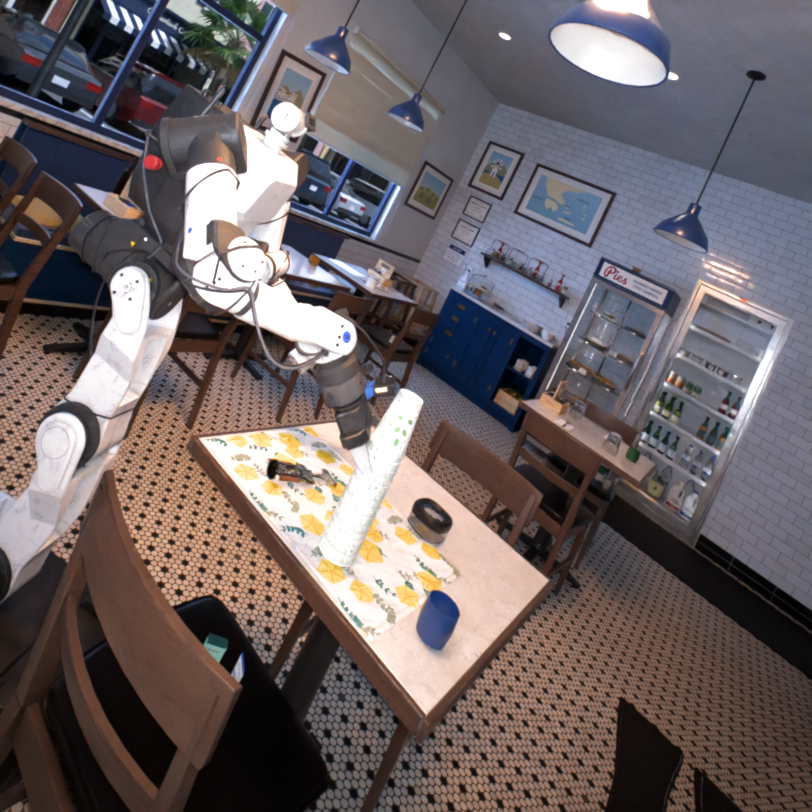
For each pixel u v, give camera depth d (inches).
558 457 136.48
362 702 66.52
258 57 158.67
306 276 134.91
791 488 172.49
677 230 123.65
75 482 46.93
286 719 40.81
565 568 111.02
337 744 60.14
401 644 37.09
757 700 110.63
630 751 80.13
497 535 58.12
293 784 36.86
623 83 58.70
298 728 40.68
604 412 148.15
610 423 146.73
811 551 165.81
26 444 79.40
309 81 172.32
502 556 54.47
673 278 207.19
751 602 158.48
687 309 201.23
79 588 35.11
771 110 143.55
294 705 48.77
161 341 51.55
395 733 53.23
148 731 35.64
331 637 49.21
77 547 34.69
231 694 25.89
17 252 105.99
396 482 58.18
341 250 214.46
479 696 76.33
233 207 38.69
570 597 112.87
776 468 175.74
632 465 115.58
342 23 175.23
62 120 123.67
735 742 94.44
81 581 35.05
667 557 159.60
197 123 41.09
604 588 123.65
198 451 47.21
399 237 242.59
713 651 120.80
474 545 53.84
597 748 77.90
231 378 131.63
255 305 36.96
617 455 117.44
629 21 48.89
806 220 192.00
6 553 46.94
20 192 118.78
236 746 37.27
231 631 45.53
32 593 52.30
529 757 70.82
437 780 61.84
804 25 105.78
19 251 106.20
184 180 46.53
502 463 72.50
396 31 195.70
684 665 109.65
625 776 75.28
